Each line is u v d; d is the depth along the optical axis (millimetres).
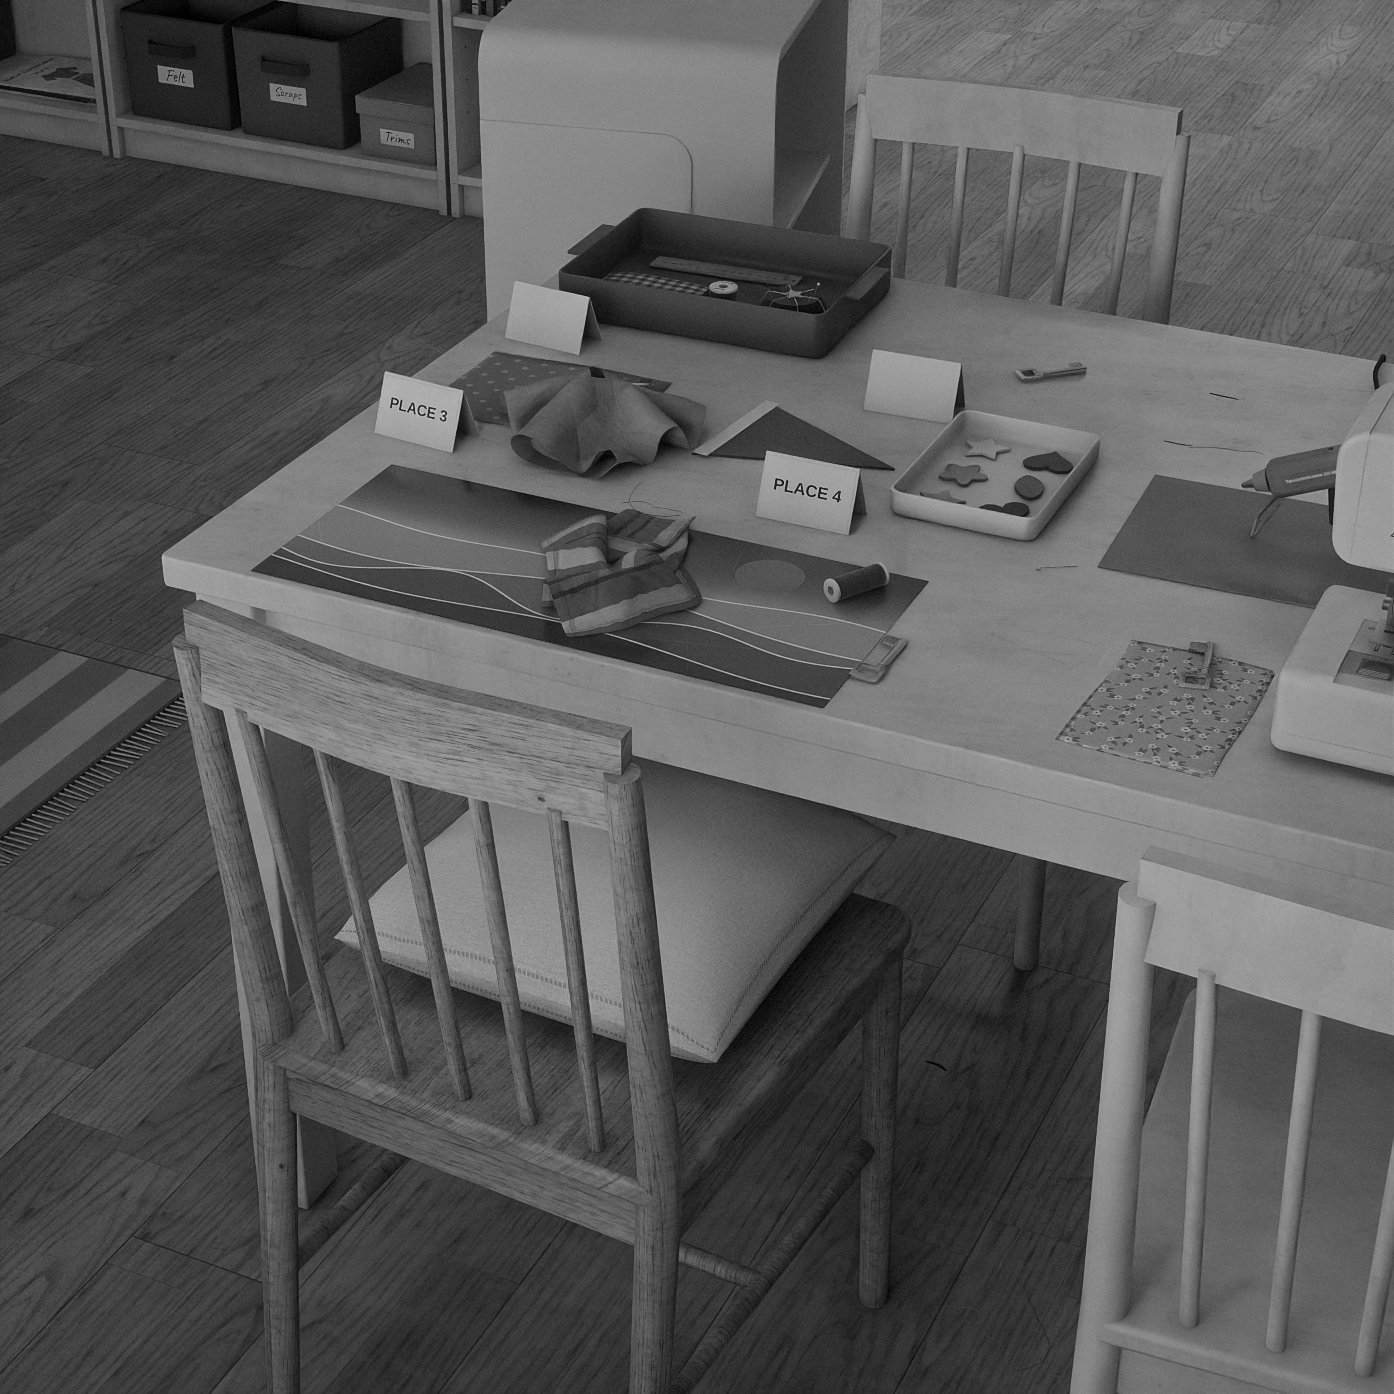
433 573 2237
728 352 2660
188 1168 2683
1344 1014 1601
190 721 1945
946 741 2005
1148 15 6364
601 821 1781
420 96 5103
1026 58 6050
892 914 2297
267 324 4636
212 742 1952
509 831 2211
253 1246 2584
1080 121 2965
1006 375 2614
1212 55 6080
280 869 1999
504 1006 1961
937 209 5169
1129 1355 1883
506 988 1947
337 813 1920
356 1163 2692
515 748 1780
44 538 3910
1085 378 2609
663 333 2703
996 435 2478
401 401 2469
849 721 2031
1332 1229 1949
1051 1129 2745
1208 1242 1936
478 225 5075
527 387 2455
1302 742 1966
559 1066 2111
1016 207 3034
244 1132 2733
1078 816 2027
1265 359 2653
